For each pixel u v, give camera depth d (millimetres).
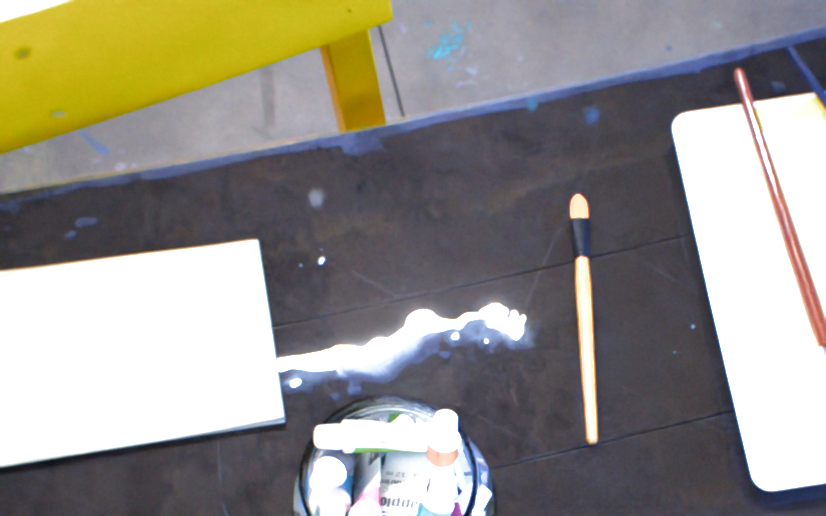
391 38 1867
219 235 911
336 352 887
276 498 852
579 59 1870
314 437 658
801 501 866
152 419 858
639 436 877
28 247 901
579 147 946
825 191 934
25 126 935
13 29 864
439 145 942
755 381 883
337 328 893
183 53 938
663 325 904
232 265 896
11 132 934
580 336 887
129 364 870
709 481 868
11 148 946
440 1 1890
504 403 880
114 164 1784
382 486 685
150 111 1812
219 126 1810
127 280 888
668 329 903
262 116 1818
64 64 904
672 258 921
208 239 910
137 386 865
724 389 890
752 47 978
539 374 888
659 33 1889
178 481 853
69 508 844
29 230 905
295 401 874
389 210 923
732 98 964
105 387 863
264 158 932
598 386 887
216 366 872
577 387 886
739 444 878
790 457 868
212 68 961
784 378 887
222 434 864
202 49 942
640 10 1899
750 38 1892
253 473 857
